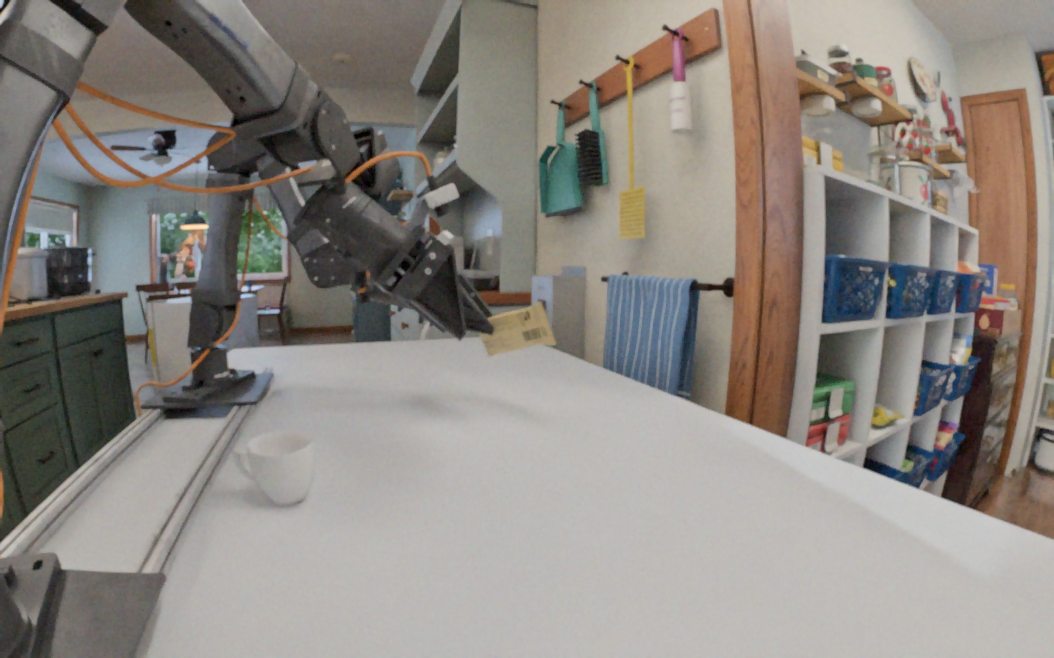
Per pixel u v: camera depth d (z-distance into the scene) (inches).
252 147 23.14
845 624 8.42
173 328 78.43
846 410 35.33
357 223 16.77
